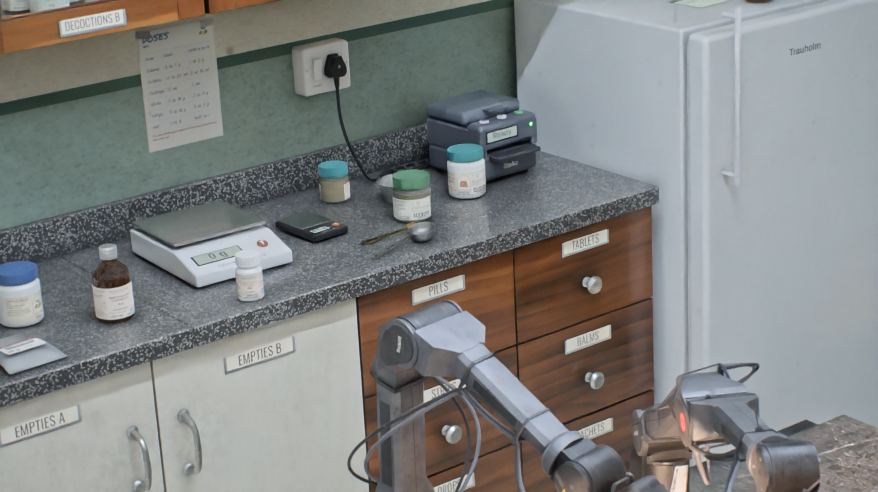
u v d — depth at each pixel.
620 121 3.555
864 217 3.714
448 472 3.320
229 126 3.426
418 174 3.319
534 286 3.343
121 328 2.894
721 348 3.537
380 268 3.098
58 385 2.755
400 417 2.030
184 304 2.982
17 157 3.174
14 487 2.773
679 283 3.528
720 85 3.362
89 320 2.935
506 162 3.530
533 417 1.953
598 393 3.514
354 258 3.153
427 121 3.591
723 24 3.421
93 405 2.825
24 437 2.762
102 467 2.861
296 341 3.037
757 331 3.591
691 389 2.167
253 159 3.476
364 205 3.435
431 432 3.271
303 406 3.078
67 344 2.841
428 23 3.658
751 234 3.512
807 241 3.621
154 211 3.346
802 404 3.733
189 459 2.960
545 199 3.412
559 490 1.925
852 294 3.750
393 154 3.656
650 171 3.518
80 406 2.811
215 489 3.006
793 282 3.624
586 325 3.450
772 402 3.672
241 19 3.387
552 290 3.373
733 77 3.378
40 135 3.191
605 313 3.482
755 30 3.385
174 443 2.934
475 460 2.213
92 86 3.231
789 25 3.439
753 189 3.485
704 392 2.158
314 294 3.012
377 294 3.120
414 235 3.202
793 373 3.692
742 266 3.518
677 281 3.532
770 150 3.489
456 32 3.707
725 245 3.474
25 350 2.779
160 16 2.952
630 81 3.503
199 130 3.386
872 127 3.662
